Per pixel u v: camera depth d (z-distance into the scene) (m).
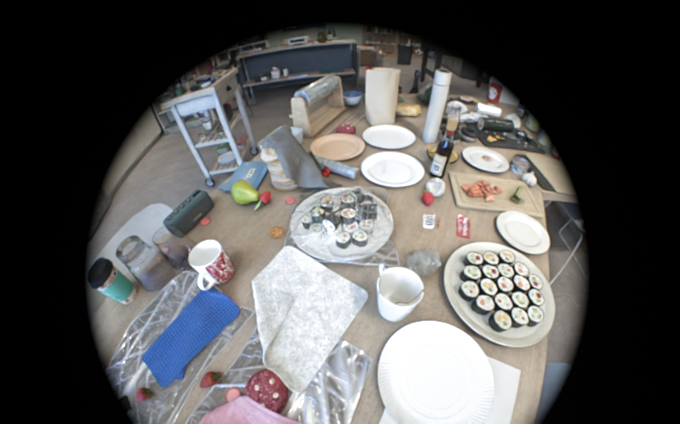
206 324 0.490
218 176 2.203
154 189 2.205
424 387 0.404
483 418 0.356
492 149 0.862
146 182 2.319
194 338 0.471
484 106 1.036
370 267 0.563
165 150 2.756
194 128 3.079
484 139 0.894
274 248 0.616
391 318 0.458
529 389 0.382
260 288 0.537
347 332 0.475
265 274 0.567
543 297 0.450
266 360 0.440
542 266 0.534
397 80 0.866
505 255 0.519
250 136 2.182
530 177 0.697
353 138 0.910
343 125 0.947
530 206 0.644
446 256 0.569
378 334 0.469
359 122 1.029
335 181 0.768
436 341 0.450
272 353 0.457
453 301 0.483
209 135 1.776
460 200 0.667
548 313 0.450
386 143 0.899
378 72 0.813
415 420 0.374
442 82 0.683
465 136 0.884
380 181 0.734
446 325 0.457
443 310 0.489
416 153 0.848
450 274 0.526
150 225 0.716
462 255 0.555
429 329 0.462
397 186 0.716
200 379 0.434
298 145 0.670
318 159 0.783
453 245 0.587
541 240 0.566
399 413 0.381
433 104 0.762
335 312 0.500
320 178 0.695
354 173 0.734
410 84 3.612
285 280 0.554
